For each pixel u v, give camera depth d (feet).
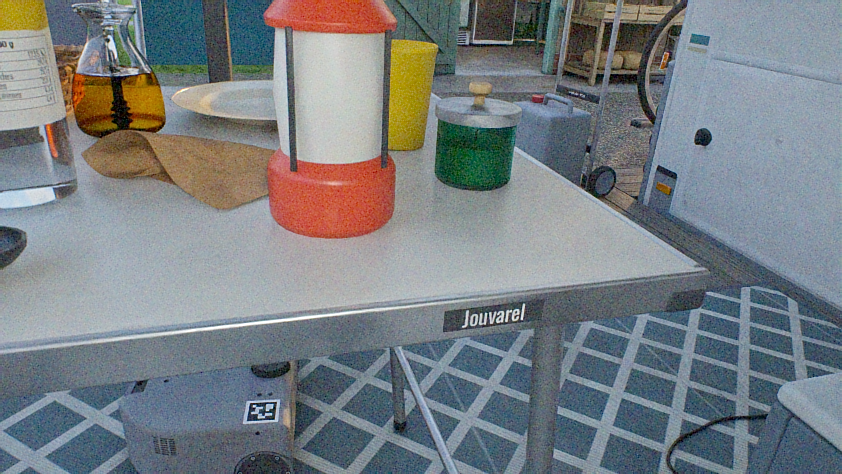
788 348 5.329
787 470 2.711
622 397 4.561
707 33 7.403
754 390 4.738
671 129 8.141
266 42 4.839
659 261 1.419
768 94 6.556
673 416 4.394
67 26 4.420
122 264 1.249
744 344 5.347
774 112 6.500
